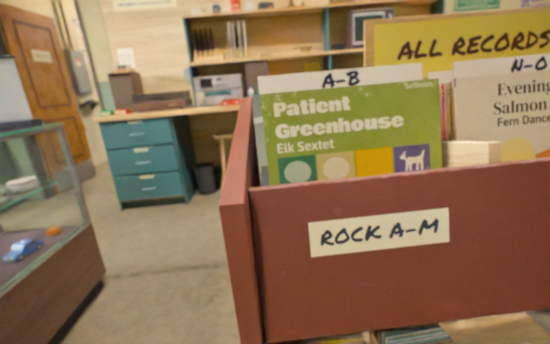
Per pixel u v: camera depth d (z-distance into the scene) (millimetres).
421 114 552
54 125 1506
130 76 2916
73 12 4822
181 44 3156
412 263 449
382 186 433
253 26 3153
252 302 399
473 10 3285
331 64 3004
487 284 460
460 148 523
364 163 556
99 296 1737
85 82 4772
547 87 577
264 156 550
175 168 2895
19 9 3362
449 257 451
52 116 3710
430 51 999
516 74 571
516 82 573
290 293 445
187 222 2608
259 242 433
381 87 543
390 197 435
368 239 441
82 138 4241
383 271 448
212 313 1529
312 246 438
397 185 434
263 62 2960
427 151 560
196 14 2861
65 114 3943
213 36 3155
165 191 2953
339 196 431
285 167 549
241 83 2983
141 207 3046
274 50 3233
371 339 1034
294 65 3290
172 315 1540
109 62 3191
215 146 3487
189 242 2262
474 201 443
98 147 5139
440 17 972
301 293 446
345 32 3230
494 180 441
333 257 442
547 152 591
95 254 1735
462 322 1218
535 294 466
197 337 1389
